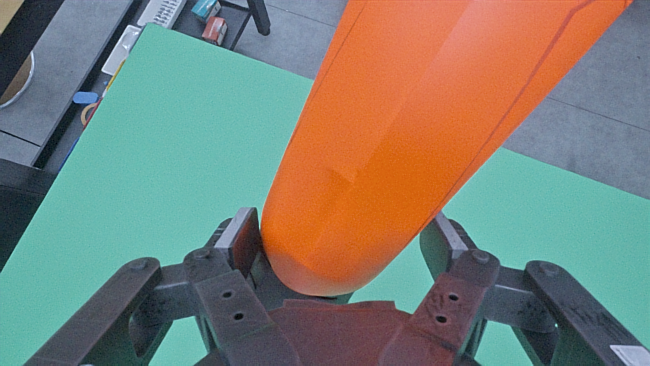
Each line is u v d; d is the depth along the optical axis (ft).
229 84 1.995
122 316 0.281
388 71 0.288
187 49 2.059
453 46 0.258
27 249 1.828
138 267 0.331
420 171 0.323
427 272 1.714
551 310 0.288
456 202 1.786
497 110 0.286
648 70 4.760
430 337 0.222
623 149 4.527
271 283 0.482
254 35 5.153
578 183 1.781
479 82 0.271
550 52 0.258
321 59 5.015
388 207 0.352
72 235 1.834
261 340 0.218
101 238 1.824
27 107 5.048
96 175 1.905
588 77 4.774
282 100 1.958
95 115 1.988
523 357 1.610
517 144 4.604
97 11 5.373
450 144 0.305
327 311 0.282
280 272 0.450
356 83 0.310
